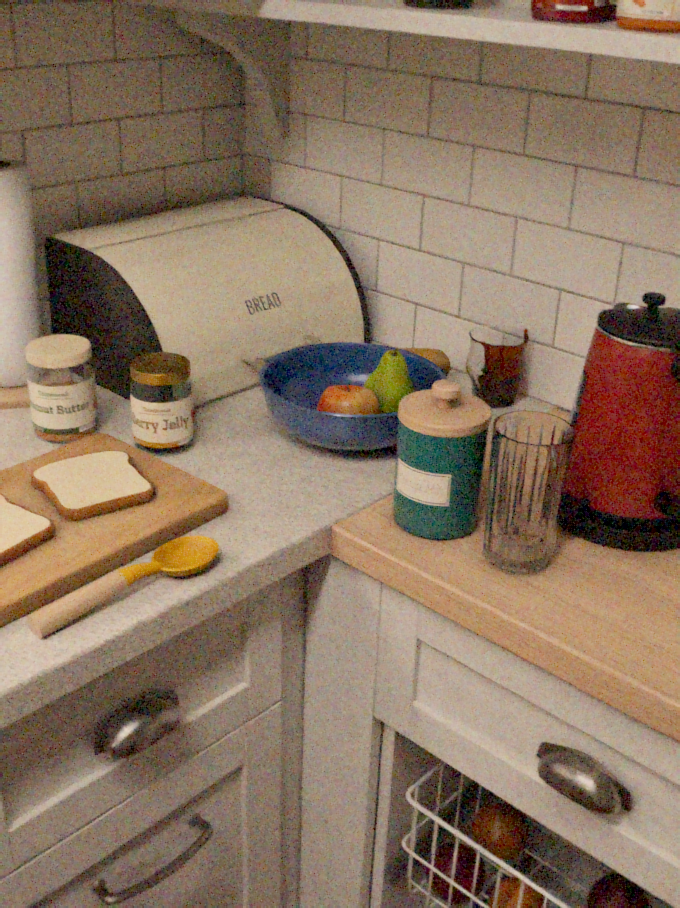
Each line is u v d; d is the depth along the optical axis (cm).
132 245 134.9
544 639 91.7
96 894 105.2
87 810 98.6
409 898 135.4
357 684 115.1
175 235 139.8
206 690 107.3
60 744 94.0
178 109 150.5
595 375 103.1
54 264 136.0
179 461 119.2
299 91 150.8
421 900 138.7
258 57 145.5
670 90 95.1
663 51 88.5
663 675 87.0
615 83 116.7
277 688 115.3
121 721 97.1
